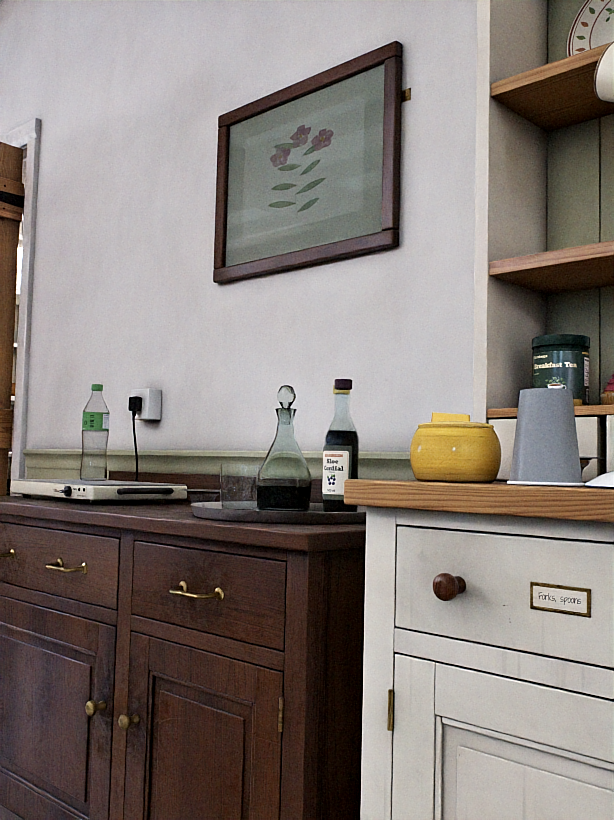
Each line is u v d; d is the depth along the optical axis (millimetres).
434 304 1647
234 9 2152
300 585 1219
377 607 1071
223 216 2093
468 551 981
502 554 949
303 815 1190
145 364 2324
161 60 2369
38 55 2898
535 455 949
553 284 1343
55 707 1677
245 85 2101
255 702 1271
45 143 2820
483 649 960
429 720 1003
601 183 1370
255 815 1253
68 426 2592
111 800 1516
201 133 2215
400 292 1709
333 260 1847
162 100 2352
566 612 889
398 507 1029
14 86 3013
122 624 1529
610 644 855
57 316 2685
